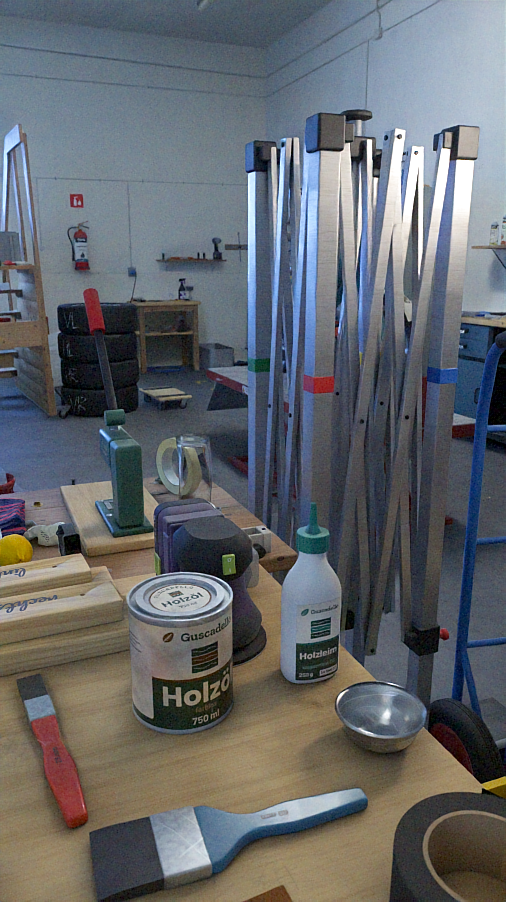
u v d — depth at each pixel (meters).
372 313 1.226
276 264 1.317
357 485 1.306
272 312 1.393
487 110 4.978
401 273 1.245
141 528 1.138
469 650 2.254
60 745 0.605
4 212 5.971
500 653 2.237
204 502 0.881
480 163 5.097
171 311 8.583
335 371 1.537
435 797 0.494
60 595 0.788
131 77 7.753
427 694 1.504
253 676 0.726
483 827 0.480
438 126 5.490
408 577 1.429
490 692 2.032
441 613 2.495
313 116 1.106
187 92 8.017
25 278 5.593
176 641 0.609
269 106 8.294
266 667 0.742
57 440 4.984
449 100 5.340
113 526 1.143
